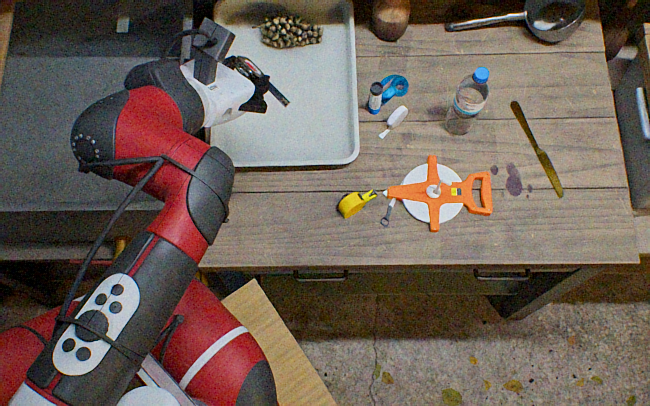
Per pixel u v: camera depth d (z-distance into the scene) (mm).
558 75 1404
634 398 1952
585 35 1435
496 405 1949
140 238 676
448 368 1984
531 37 1435
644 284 2066
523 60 1417
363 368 1986
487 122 1369
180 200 688
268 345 1304
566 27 1343
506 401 1952
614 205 1305
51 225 1374
